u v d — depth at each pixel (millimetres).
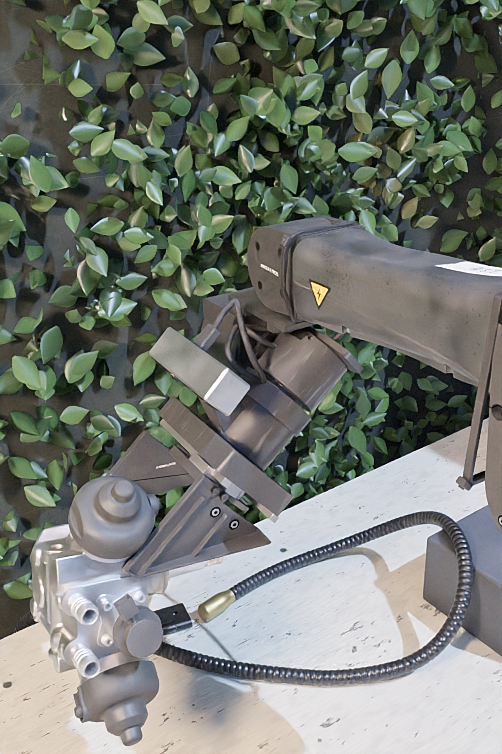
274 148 767
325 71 796
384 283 408
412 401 1032
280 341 542
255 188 778
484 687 626
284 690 631
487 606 650
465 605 629
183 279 750
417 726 594
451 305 368
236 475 495
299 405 546
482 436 1002
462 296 362
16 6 602
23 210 660
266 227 505
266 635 689
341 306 446
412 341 400
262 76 754
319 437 923
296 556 770
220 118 742
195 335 812
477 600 658
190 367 493
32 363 676
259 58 745
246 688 635
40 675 656
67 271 702
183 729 600
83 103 654
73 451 771
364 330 435
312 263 457
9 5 599
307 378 529
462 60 906
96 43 613
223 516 510
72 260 694
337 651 668
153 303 768
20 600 795
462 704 612
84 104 654
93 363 713
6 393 691
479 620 663
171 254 704
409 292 393
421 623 695
